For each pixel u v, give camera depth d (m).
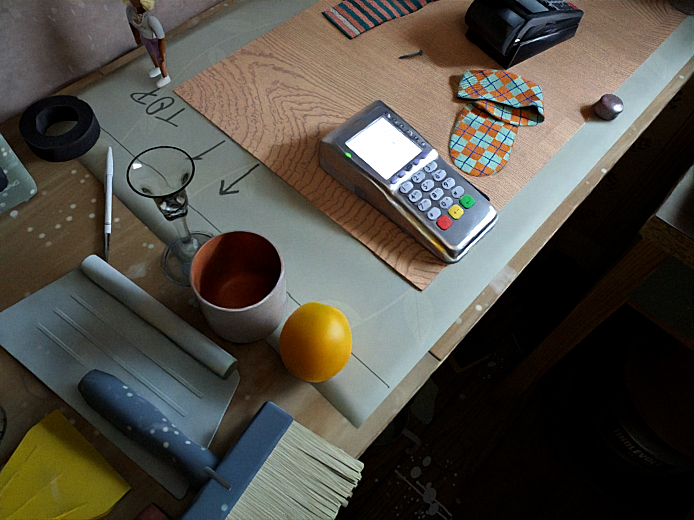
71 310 0.508
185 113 0.651
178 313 0.514
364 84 0.687
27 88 0.649
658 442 1.022
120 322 0.504
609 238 1.386
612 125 0.671
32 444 0.439
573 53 0.737
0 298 0.515
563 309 1.237
